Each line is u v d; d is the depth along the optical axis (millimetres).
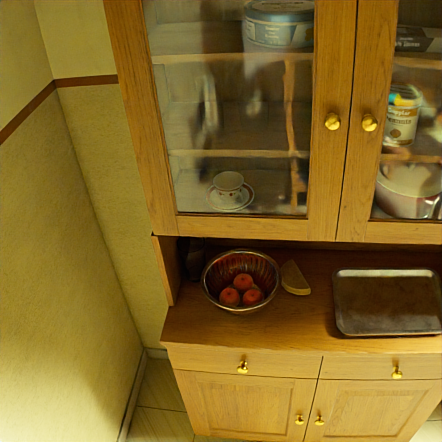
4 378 981
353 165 901
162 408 1924
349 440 1604
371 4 675
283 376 1290
